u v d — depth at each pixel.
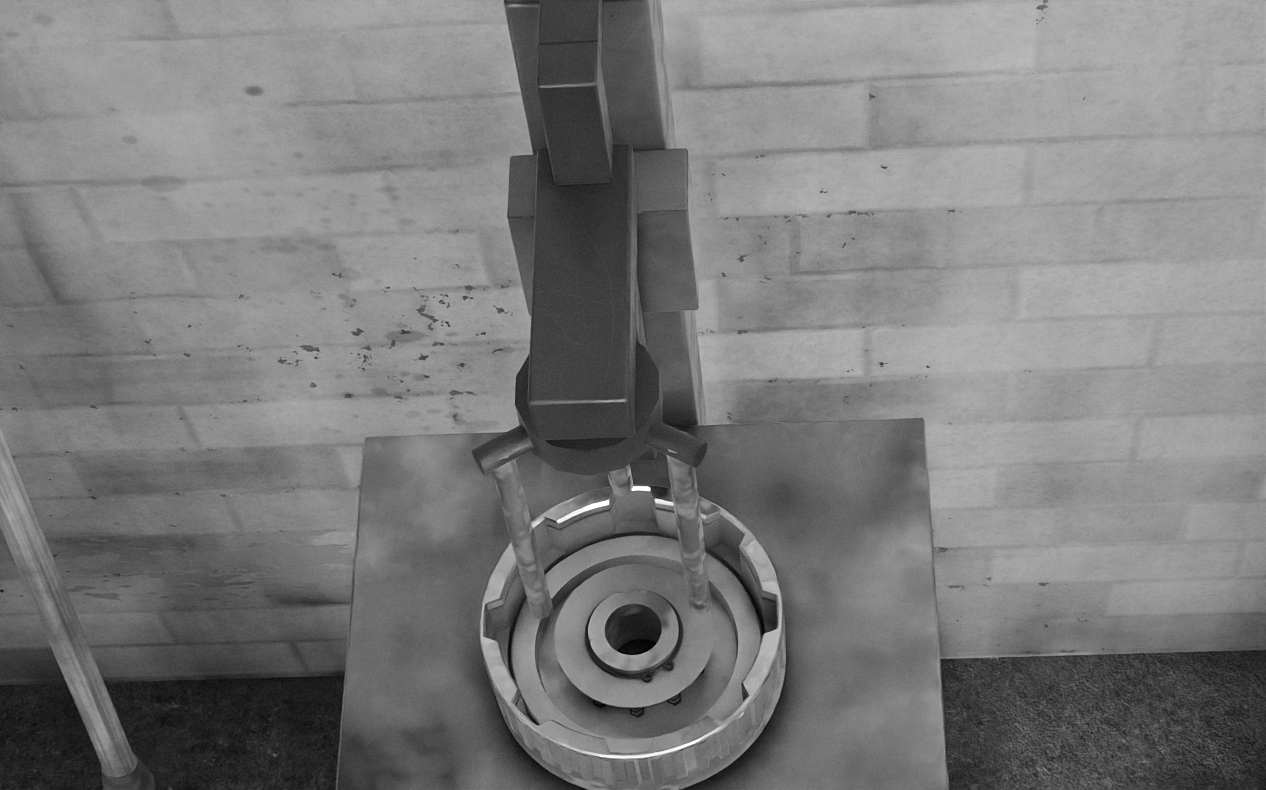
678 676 1.130
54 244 1.555
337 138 1.455
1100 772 2.032
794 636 1.174
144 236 1.546
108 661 2.113
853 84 1.407
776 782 1.134
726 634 1.164
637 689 1.128
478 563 1.210
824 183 1.492
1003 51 1.380
